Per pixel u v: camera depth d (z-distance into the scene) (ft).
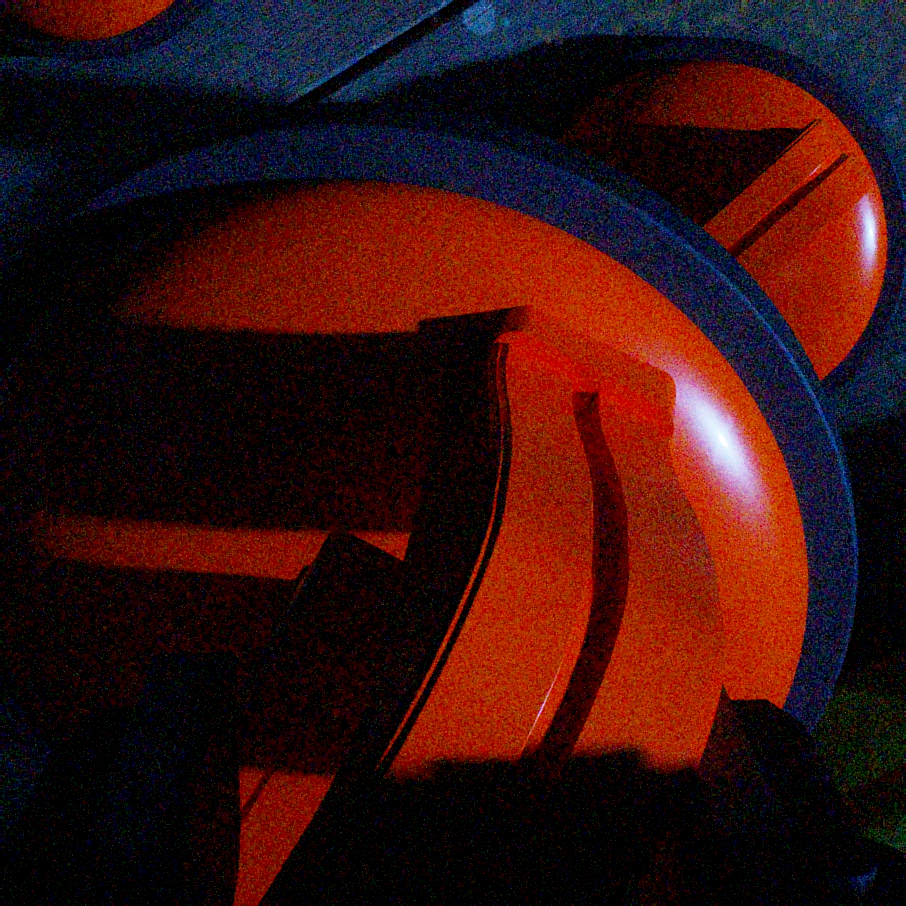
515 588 0.408
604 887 0.402
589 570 0.423
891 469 1.670
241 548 0.643
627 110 1.603
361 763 0.403
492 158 0.622
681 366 0.620
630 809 0.399
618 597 0.429
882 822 1.457
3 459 0.672
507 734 0.396
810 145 1.342
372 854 0.402
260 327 0.616
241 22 1.775
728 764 0.413
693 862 0.382
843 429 1.676
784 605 0.657
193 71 1.802
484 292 0.607
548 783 0.402
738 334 0.639
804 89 1.592
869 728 1.606
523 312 0.602
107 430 0.642
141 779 0.405
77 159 1.863
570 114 1.661
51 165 1.874
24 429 0.661
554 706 0.404
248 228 0.621
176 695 0.453
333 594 0.525
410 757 0.395
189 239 0.628
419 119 0.631
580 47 1.674
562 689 0.406
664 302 0.628
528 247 0.613
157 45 1.808
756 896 0.348
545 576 0.414
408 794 0.397
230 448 0.628
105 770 0.438
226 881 0.467
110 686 0.690
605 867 0.400
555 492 0.453
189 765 0.412
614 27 1.661
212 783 0.435
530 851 0.400
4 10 1.782
